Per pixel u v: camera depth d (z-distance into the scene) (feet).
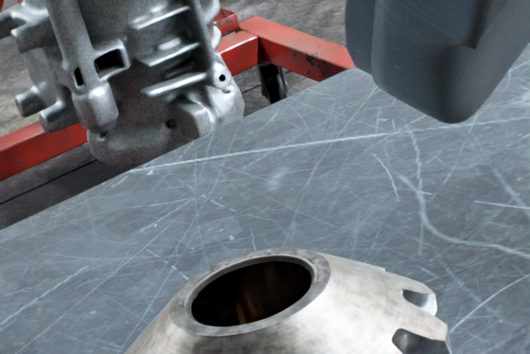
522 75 1.178
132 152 6.808
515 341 0.844
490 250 0.944
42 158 8.147
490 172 1.042
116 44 6.513
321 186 1.095
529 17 0.461
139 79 6.689
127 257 1.077
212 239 1.066
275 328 0.762
